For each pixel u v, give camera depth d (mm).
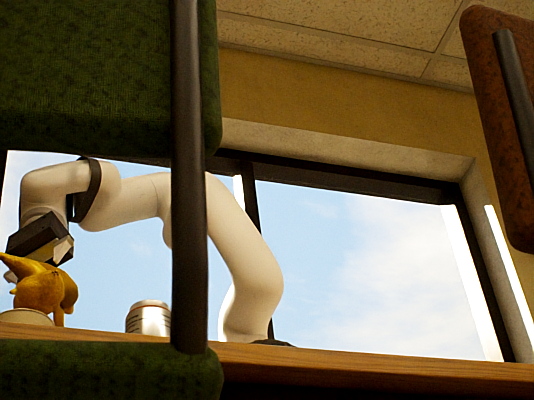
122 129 530
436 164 2835
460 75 3017
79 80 540
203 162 522
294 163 2730
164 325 1103
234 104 2636
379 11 2773
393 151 2768
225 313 1387
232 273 1340
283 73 2816
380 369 1035
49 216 1334
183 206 497
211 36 587
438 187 2869
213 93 559
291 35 2811
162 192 1516
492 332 2519
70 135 525
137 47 565
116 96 539
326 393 1038
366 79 2937
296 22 2774
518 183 677
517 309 2484
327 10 2750
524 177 680
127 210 1482
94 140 530
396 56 2923
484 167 2811
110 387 449
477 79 749
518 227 661
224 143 2663
